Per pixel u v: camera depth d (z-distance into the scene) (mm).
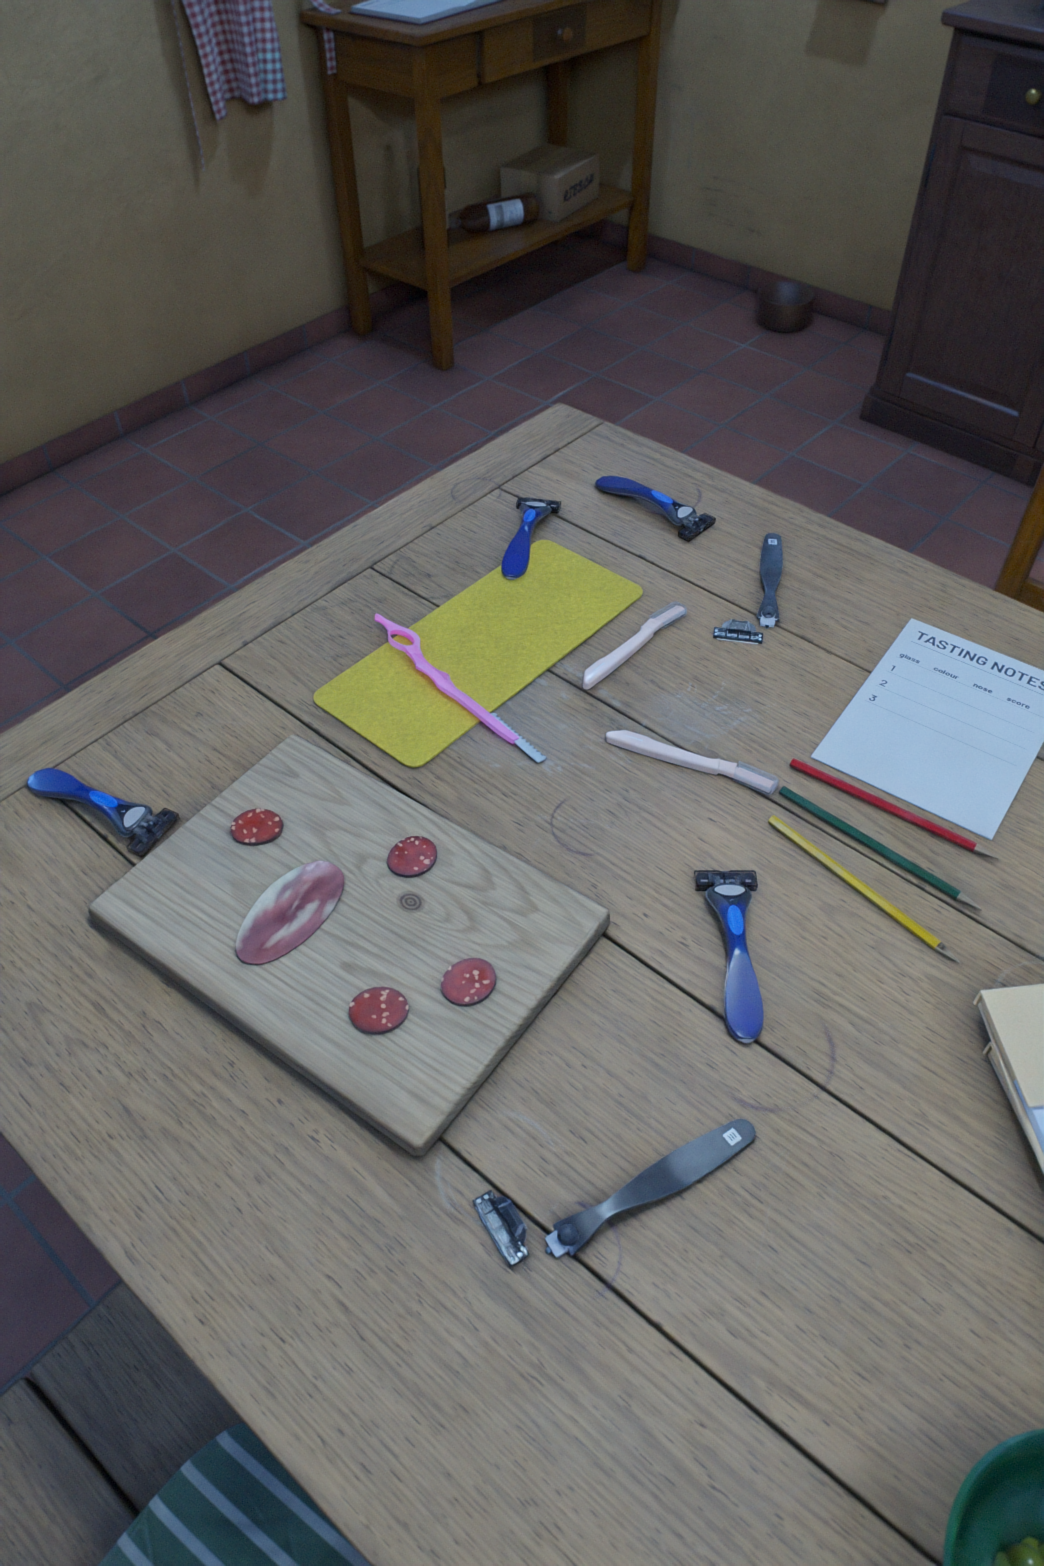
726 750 866
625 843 803
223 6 2270
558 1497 522
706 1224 614
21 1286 1309
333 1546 713
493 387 2805
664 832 810
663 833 809
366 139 2765
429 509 1097
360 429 2669
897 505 2431
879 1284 590
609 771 852
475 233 2954
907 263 2393
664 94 3022
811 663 936
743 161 2983
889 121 2658
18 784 848
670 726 885
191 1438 808
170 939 727
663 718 891
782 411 2714
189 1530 721
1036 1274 591
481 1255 603
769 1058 684
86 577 2277
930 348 2451
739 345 2959
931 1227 610
